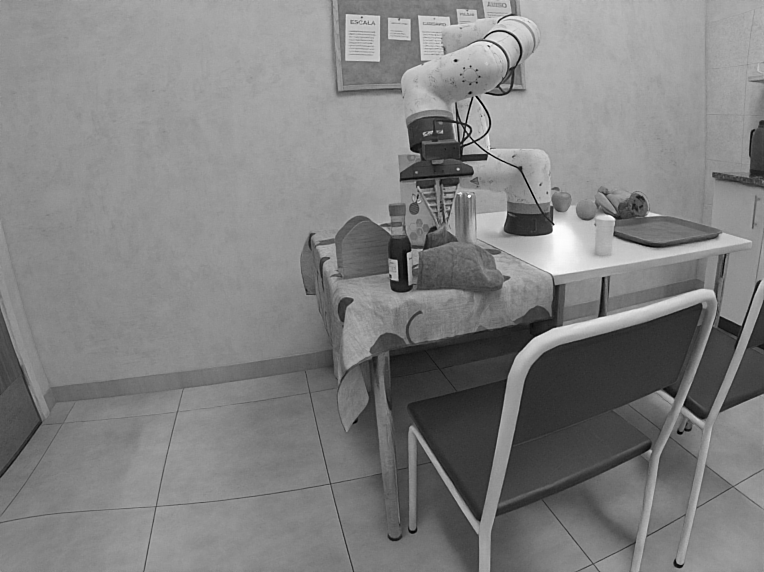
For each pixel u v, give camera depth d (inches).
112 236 67.82
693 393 36.32
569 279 38.17
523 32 39.56
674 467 49.30
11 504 46.90
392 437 40.65
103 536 43.27
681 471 48.28
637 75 84.50
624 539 40.41
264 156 71.24
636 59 83.32
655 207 95.62
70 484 51.35
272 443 63.12
